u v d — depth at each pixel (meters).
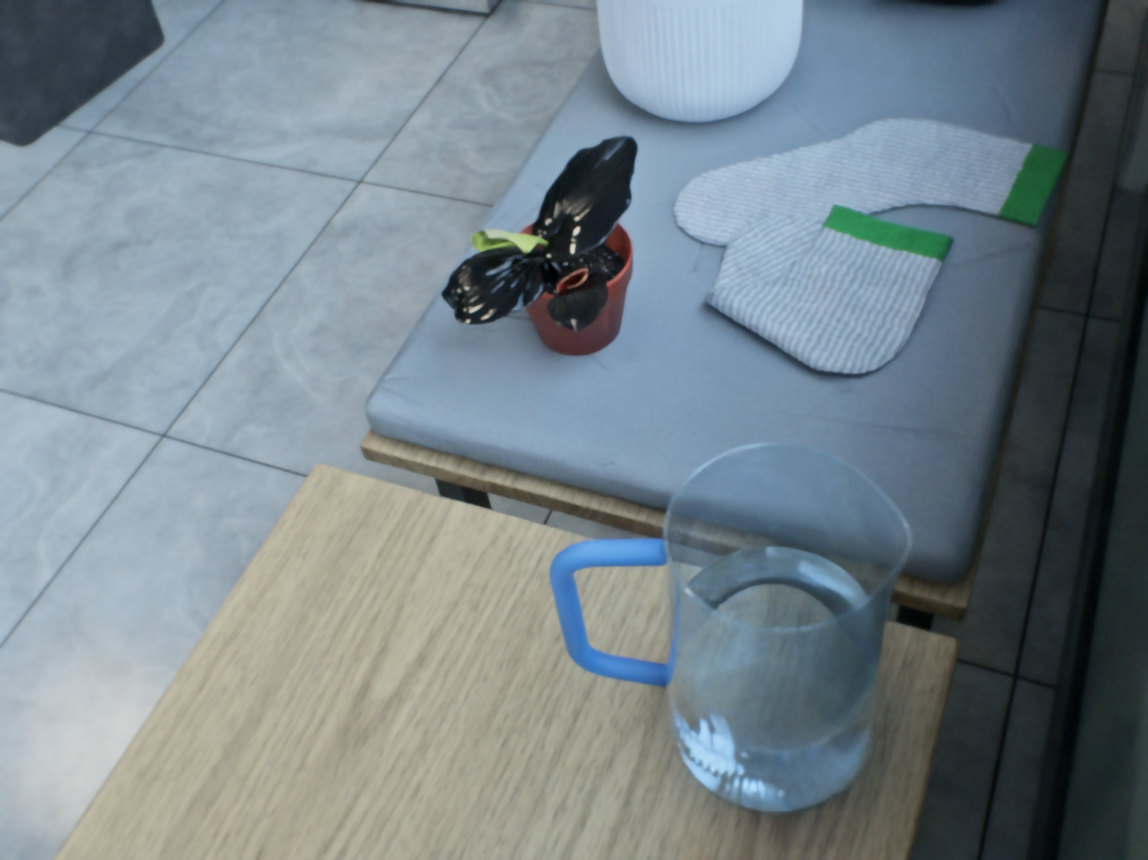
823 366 0.760
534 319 0.787
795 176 0.893
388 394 0.802
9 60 1.764
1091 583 1.060
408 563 0.717
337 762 0.639
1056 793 0.944
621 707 0.641
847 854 0.578
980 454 0.717
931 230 0.845
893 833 0.582
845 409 0.749
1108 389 1.308
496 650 0.672
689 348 0.798
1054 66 0.951
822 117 0.942
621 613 0.678
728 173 0.904
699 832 0.593
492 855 0.597
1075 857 0.826
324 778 0.634
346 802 0.624
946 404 0.743
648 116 0.969
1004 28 0.991
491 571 0.707
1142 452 1.000
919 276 0.811
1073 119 0.914
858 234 0.843
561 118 0.980
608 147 0.771
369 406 0.803
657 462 0.739
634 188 0.912
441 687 0.661
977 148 0.890
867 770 0.603
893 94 0.951
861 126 0.929
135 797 0.639
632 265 0.769
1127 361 1.218
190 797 0.636
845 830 0.585
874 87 0.959
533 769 0.624
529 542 0.717
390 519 0.740
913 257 0.823
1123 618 0.878
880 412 0.744
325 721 0.655
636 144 0.769
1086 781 0.861
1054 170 0.865
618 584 0.691
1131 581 0.884
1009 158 0.879
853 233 0.843
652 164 0.928
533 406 0.780
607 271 0.787
